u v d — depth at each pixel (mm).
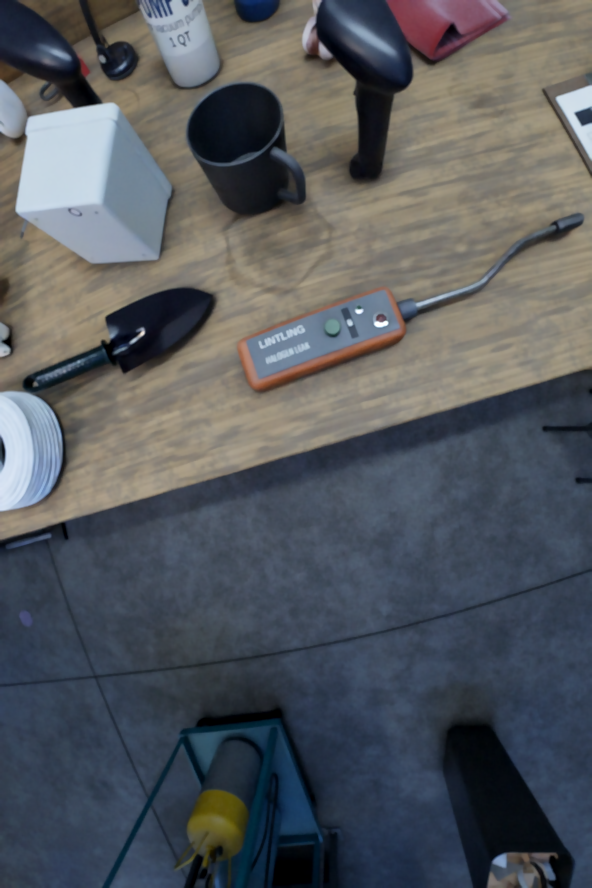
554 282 322
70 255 385
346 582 1264
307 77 342
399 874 1285
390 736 1266
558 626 1173
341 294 349
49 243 389
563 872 745
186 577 1339
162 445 378
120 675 1402
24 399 366
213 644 1338
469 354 336
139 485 383
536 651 1186
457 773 1065
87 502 393
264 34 346
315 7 291
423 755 1253
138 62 366
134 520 1357
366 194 341
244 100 285
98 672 1416
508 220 324
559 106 308
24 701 1485
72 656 1431
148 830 1433
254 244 357
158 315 361
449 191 330
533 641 1187
